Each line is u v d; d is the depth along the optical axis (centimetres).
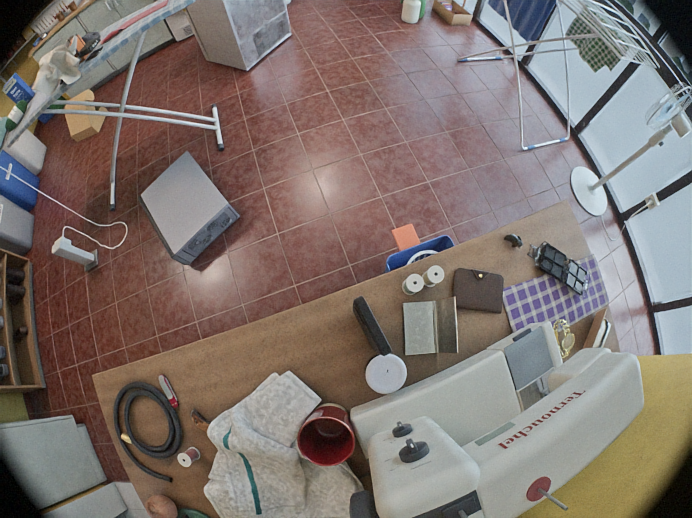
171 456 46.1
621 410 20.7
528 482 19.8
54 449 77.6
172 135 154.5
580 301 52.1
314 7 185.3
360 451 47.1
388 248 134.6
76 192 149.1
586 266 53.9
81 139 160.8
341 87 158.6
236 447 42.1
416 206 139.2
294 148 148.1
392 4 185.7
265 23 144.5
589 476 33.0
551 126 153.0
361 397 49.6
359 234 136.4
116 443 45.9
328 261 133.7
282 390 47.8
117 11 118.6
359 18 179.0
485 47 171.6
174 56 177.1
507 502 19.4
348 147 147.5
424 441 30.9
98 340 125.2
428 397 42.4
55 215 145.9
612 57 72.8
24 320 119.5
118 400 47.7
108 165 152.4
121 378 50.0
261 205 140.8
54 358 121.4
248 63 159.1
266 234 137.2
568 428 21.1
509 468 20.6
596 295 52.2
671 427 24.8
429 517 19.6
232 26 125.6
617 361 24.0
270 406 46.6
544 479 19.6
